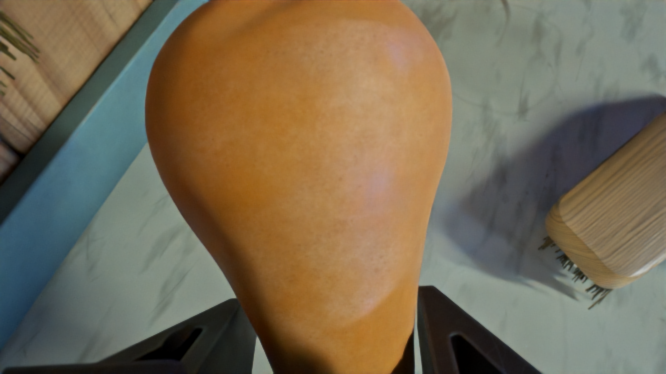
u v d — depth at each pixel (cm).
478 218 30.3
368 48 8.2
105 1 28.7
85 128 27.8
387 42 8.5
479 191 31.1
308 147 8.1
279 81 7.9
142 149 33.6
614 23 37.2
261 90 8.0
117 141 30.8
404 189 9.1
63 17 26.3
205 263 29.7
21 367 8.1
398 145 8.7
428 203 10.3
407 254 10.1
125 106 30.3
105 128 29.3
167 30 31.5
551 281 28.3
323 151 8.1
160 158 9.2
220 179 8.5
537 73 35.2
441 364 10.3
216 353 9.8
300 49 8.0
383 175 8.7
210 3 9.3
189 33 8.8
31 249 27.2
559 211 24.5
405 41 8.8
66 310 28.7
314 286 9.3
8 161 26.3
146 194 32.0
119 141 31.0
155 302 28.7
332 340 9.9
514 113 33.7
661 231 23.7
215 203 8.8
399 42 8.7
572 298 27.8
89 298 29.0
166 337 10.4
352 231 8.9
